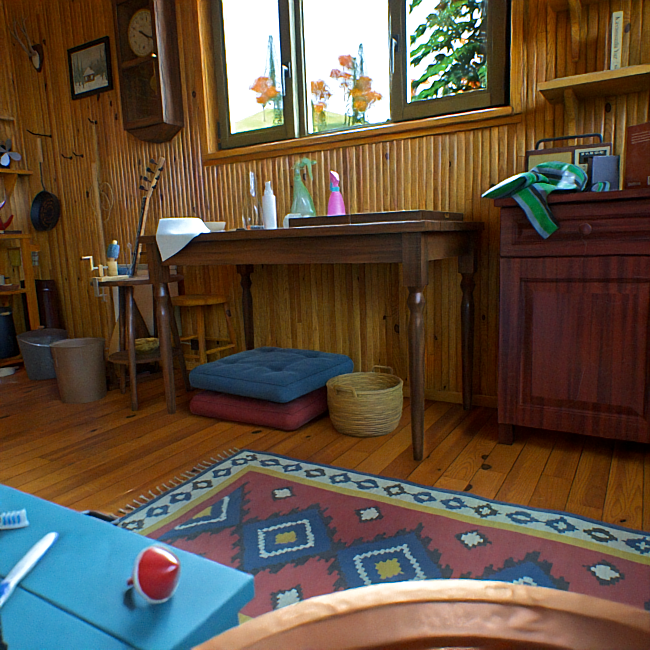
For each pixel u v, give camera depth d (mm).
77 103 3162
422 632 451
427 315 2252
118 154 3052
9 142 3336
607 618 431
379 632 448
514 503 1390
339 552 1195
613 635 423
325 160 2380
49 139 3349
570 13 1716
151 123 2688
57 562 585
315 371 2083
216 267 2810
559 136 1890
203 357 2557
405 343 2326
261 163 2559
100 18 2953
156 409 2310
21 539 634
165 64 2635
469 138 2048
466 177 2078
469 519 1312
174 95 2694
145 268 2952
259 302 2700
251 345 2660
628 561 1122
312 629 438
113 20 2708
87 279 3378
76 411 2327
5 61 3395
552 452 1700
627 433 1559
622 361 1537
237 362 2232
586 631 431
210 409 2115
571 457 1657
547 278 1604
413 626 452
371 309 2384
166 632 472
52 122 3307
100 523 664
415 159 2170
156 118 2665
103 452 1848
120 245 3167
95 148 3098
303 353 2325
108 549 606
